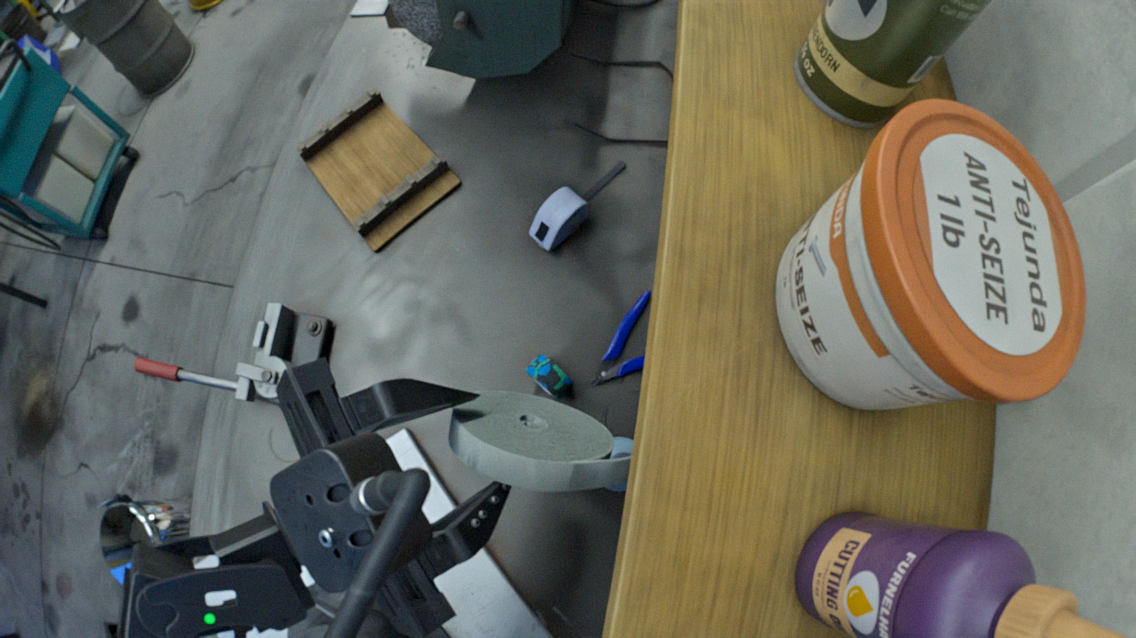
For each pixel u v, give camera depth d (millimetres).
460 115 653
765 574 190
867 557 145
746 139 238
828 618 158
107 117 1331
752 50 254
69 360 1378
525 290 598
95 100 1679
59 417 1319
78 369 1374
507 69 589
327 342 566
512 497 542
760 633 183
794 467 201
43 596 1112
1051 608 74
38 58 896
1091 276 156
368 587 102
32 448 1270
